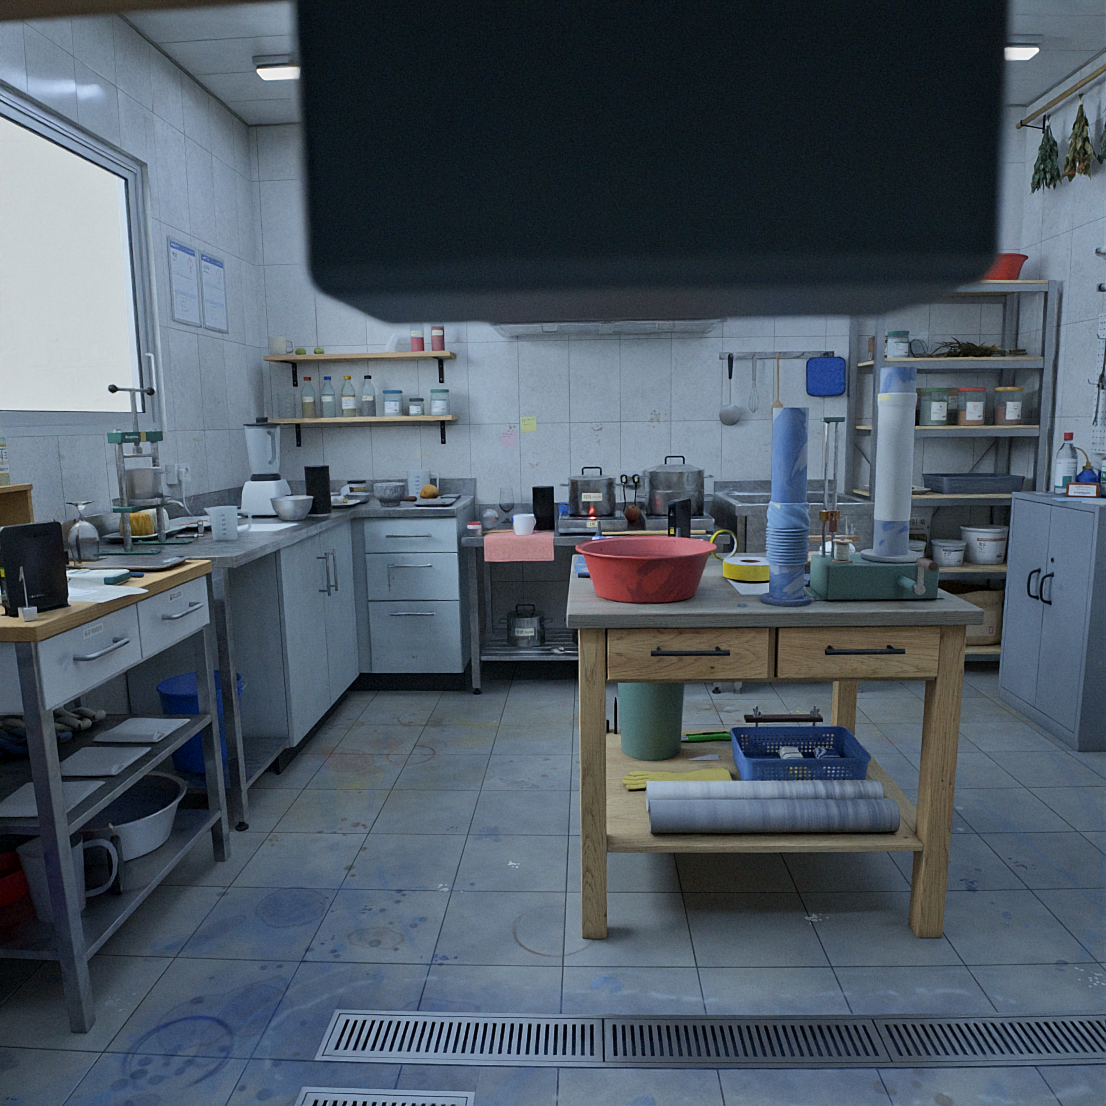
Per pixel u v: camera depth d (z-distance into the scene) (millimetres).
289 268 4016
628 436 4082
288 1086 1493
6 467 2112
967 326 3932
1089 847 2273
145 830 1993
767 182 99
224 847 2286
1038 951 1831
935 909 1881
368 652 3712
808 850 1875
